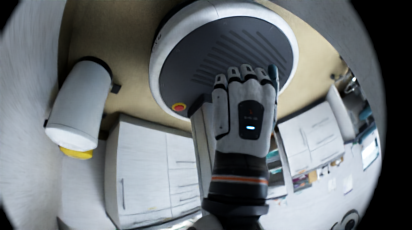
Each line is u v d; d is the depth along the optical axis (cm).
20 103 10.2
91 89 38.6
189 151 120.8
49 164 36.6
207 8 15.5
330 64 43.2
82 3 18.3
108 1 22.9
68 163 74.4
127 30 36.1
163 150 98.7
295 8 8.5
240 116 11.6
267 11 13.8
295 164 104.4
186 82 32.5
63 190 59.1
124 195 60.9
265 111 10.9
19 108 10.0
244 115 11.5
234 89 12.3
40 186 20.8
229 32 19.4
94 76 40.7
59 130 24.9
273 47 21.4
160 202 75.7
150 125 107.5
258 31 18.3
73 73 34.8
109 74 50.7
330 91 72.9
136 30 37.1
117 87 58.5
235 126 11.7
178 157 107.3
